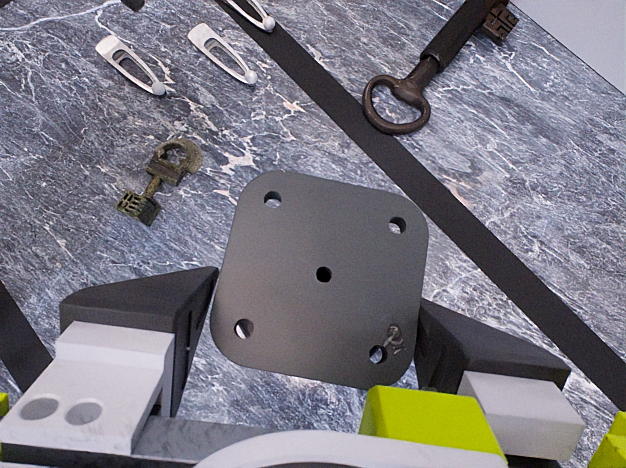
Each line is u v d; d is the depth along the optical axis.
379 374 0.144
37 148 0.341
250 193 0.154
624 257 0.316
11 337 0.301
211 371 0.294
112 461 0.082
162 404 0.102
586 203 0.327
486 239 0.319
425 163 0.337
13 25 0.374
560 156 0.338
